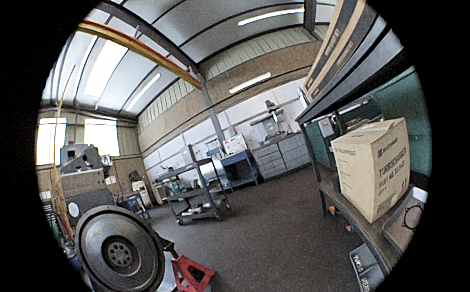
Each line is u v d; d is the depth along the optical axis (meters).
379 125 0.273
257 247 0.855
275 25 2.930
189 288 0.428
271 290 0.365
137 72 3.098
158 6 1.158
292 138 2.564
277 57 3.156
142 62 2.831
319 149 2.017
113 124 4.080
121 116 4.625
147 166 5.128
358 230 0.249
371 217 0.205
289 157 2.606
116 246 0.285
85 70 1.207
